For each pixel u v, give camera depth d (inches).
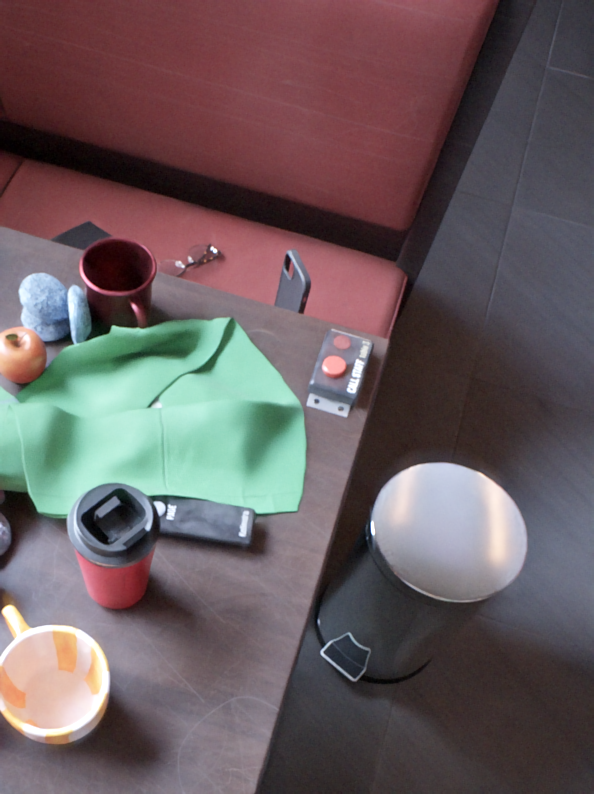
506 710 62.67
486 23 40.83
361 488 69.84
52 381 37.09
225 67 46.55
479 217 82.84
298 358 38.39
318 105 46.68
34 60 50.14
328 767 60.45
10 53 50.25
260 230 56.63
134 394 35.76
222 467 35.43
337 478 35.92
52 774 30.42
